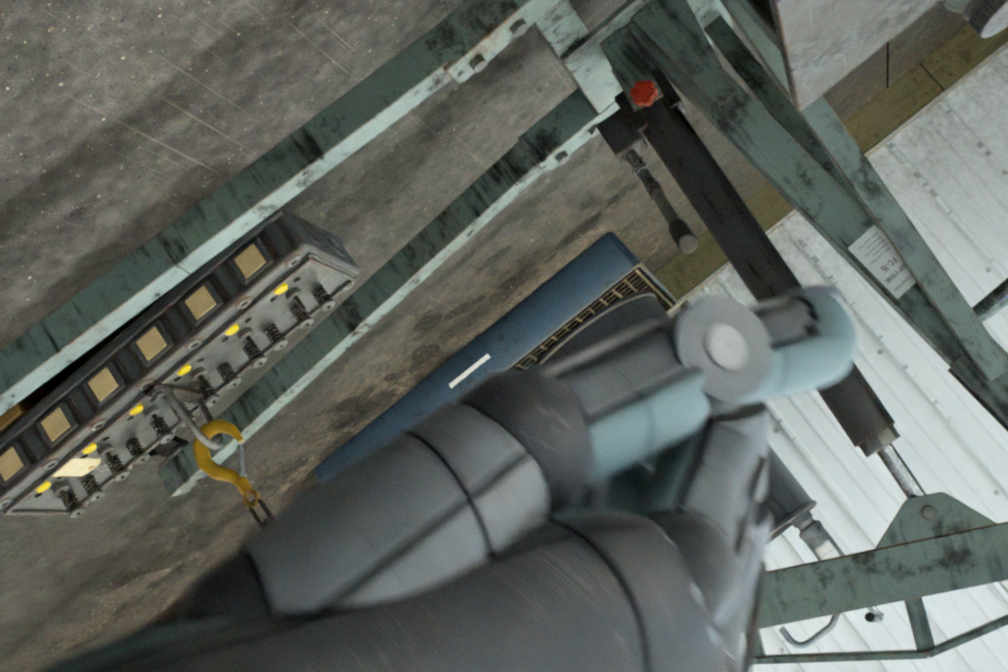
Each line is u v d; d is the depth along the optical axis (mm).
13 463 2507
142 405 2538
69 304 2184
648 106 2363
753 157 2295
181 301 2454
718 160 4181
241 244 2436
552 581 193
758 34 2134
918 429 4517
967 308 2109
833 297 252
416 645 180
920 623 2139
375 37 2351
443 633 182
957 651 4377
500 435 207
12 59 1829
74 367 2693
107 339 2680
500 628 185
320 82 2364
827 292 251
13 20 1767
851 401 2193
